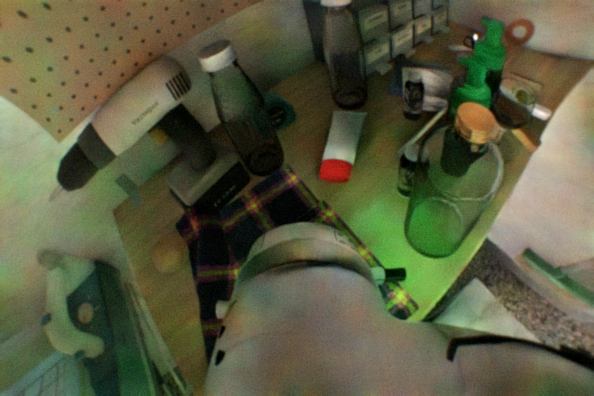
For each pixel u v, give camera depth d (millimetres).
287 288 98
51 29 234
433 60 495
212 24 372
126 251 399
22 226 341
